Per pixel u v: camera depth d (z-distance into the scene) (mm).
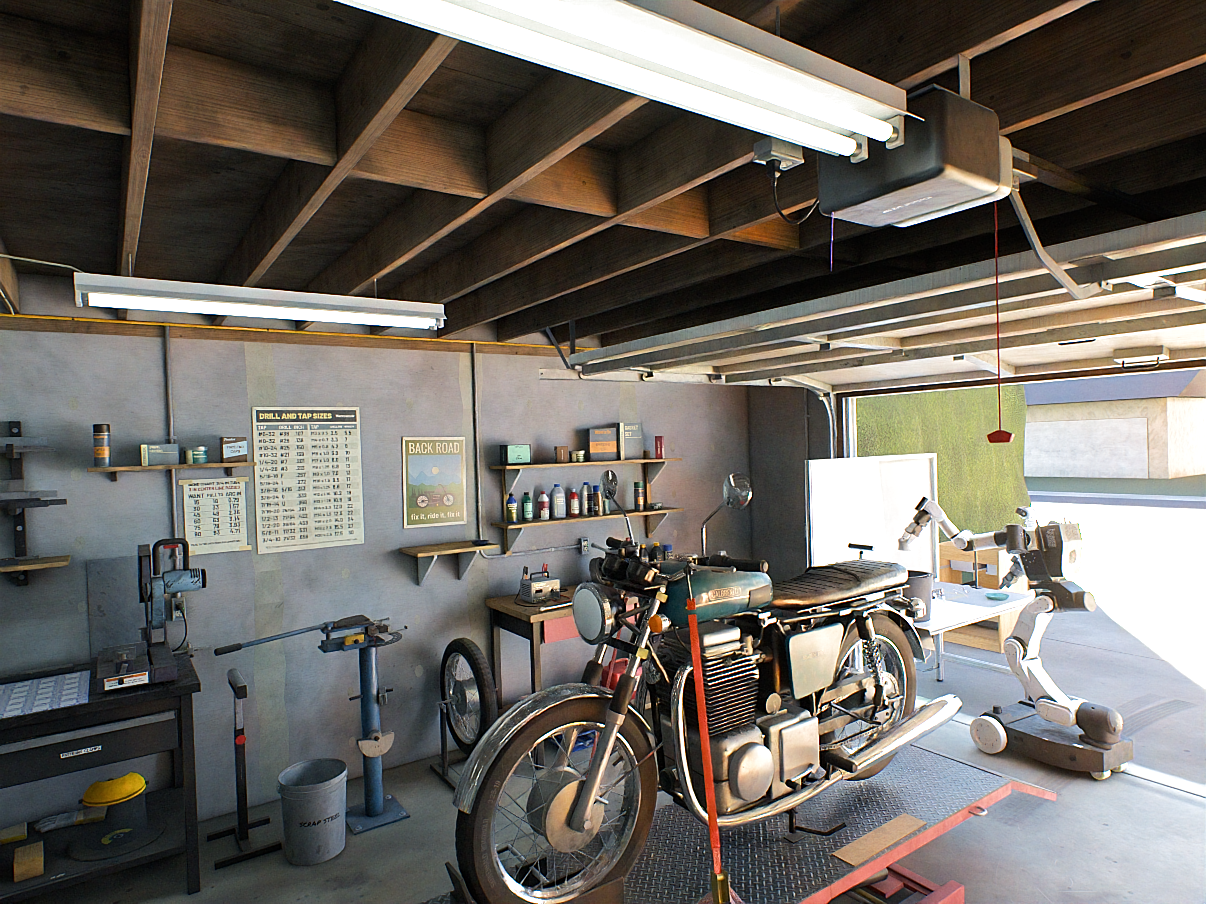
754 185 2237
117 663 2958
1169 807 3511
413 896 3000
